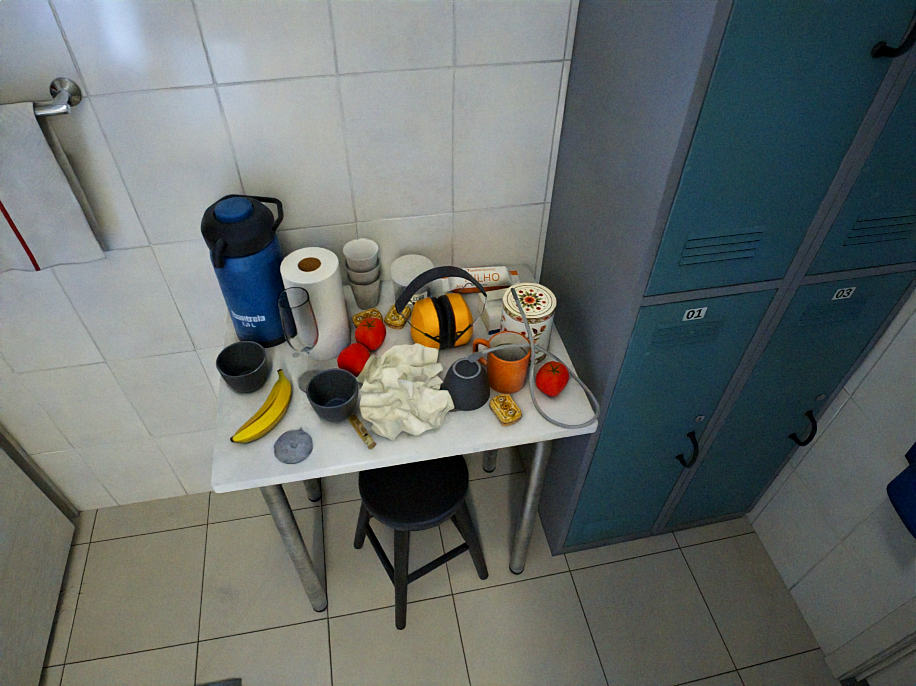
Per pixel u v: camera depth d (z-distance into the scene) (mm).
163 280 1233
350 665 1472
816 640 1517
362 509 1496
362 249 1227
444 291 1288
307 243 1241
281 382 1092
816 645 1508
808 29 687
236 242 1008
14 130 886
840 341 1174
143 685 1427
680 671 1467
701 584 1622
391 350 1147
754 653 1496
